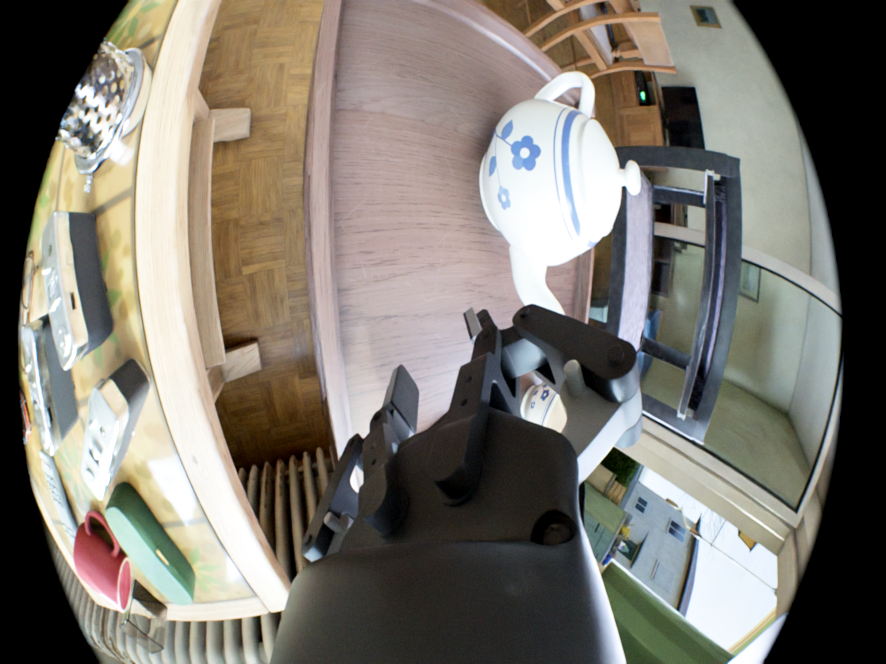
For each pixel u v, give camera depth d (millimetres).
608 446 51
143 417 131
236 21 308
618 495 2384
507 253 262
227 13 265
